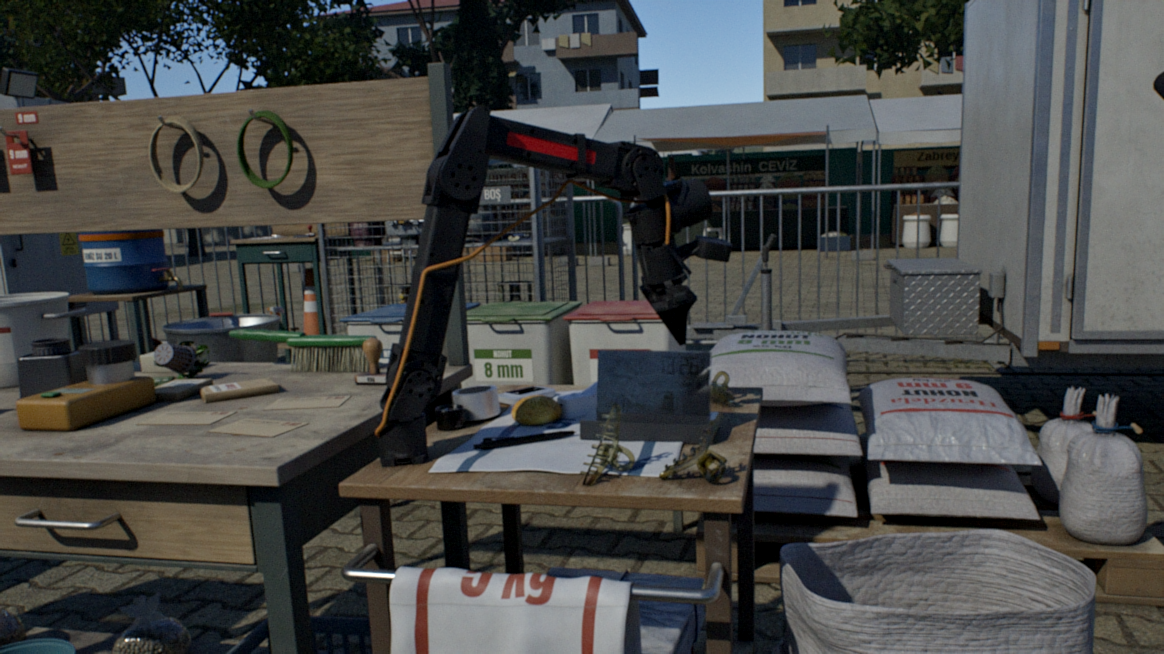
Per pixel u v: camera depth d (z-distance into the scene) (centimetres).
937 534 109.9
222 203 161.0
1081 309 317.0
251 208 159.9
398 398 108.5
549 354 287.2
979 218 408.3
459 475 106.4
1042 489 258.9
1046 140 311.5
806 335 272.7
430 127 149.7
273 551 105.0
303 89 153.4
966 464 249.4
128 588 259.3
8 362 150.9
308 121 154.3
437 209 108.2
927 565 112.1
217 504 106.5
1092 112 304.6
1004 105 358.9
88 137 164.5
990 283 361.0
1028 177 321.2
